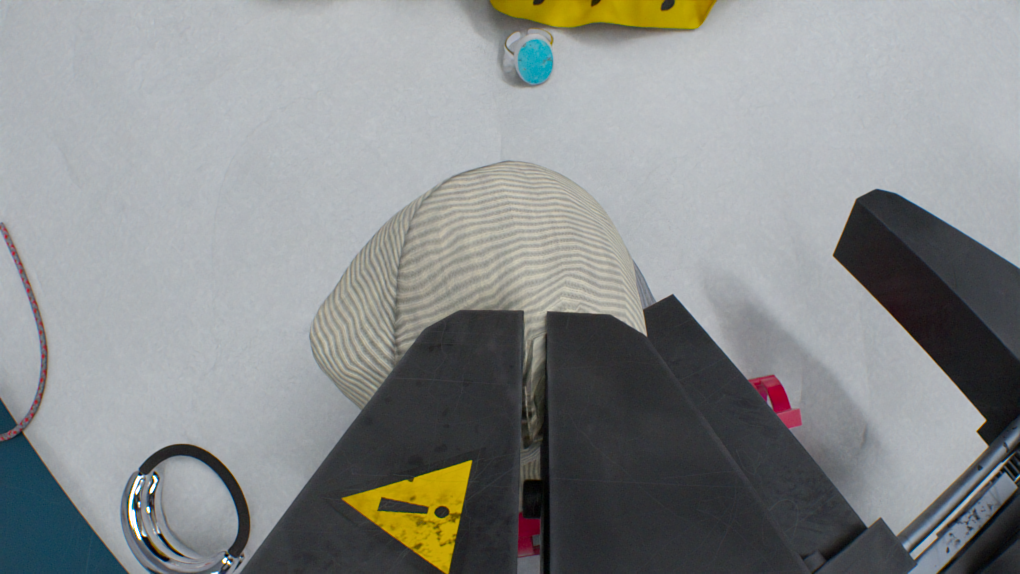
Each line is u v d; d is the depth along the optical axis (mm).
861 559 112
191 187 262
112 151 265
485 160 259
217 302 256
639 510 78
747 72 261
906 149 256
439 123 262
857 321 248
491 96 263
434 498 78
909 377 245
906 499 239
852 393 245
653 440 86
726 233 254
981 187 253
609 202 256
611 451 85
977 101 258
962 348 161
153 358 254
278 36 269
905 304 178
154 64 270
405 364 98
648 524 76
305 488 79
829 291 250
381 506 77
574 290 113
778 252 252
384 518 76
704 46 263
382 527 75
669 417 90
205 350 254
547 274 114
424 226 124
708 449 85
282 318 254
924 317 172
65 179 264
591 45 264
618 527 76
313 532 74
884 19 263
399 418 89
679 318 158
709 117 259
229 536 245
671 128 259
